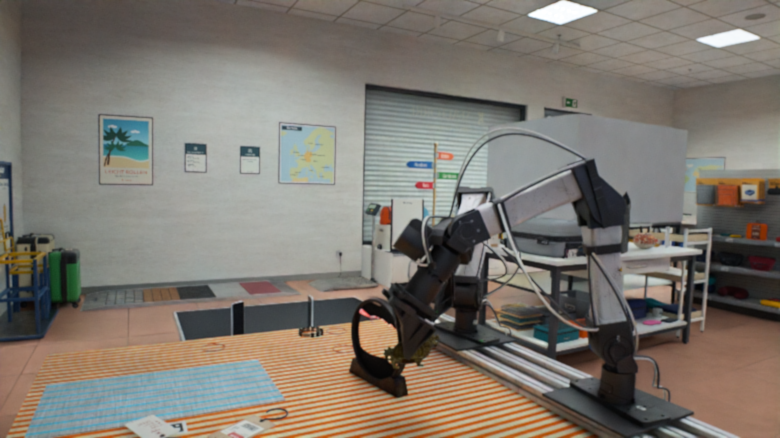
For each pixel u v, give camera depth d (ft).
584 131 13.858
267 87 18.582
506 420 3.020
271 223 19.066
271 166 18.894
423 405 3.217
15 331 11.559
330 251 20.301
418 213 19.376
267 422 2.907
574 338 10.592
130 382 3.416
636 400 2.969
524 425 2.956
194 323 8.194
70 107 15.630
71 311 14.017
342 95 20.016
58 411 2.922
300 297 16.776
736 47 20.856
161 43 16.748
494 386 3.552
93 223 16.214
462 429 2.898
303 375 3.683
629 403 2.926
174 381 3.470
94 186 16.144
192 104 17.389
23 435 2.622
